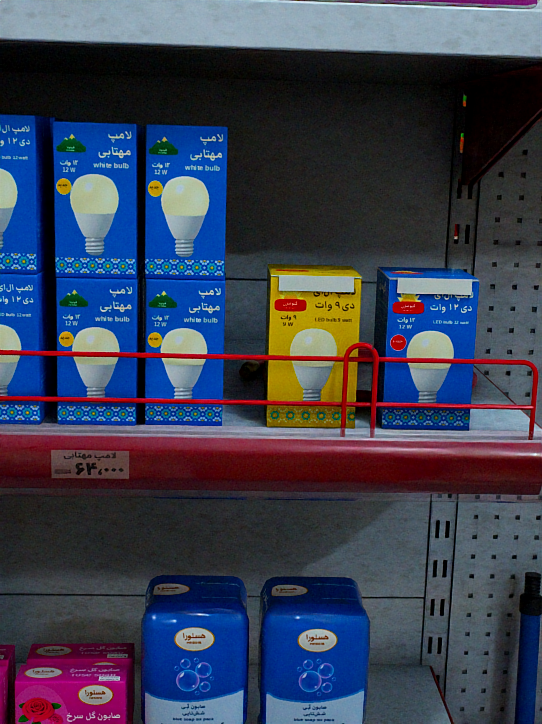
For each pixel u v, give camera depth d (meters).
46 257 0.842
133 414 0.833
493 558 1.273
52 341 0.871
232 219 1.179
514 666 1.303
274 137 1.162
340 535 1.262
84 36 0.748
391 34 0.757
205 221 0.808
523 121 0.937
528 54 0.764
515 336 1.216
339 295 0.823
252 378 1.012
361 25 0.755
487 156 1.063
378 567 1.273
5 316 0.811
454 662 1.298
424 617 1.287
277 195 1.175
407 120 1.165
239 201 1.175
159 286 0.817
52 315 0.868
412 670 1.285
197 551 1.258
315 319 0.826
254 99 1.153
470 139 1.138
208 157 0.798
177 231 0.808
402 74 0.976
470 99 1.141
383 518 1.260
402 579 1.277
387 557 1.271
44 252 0.833
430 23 0.757
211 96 1.150
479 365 1.221
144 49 0.775
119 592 1.265
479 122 1.099
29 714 0.884
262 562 1.265
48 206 0.844
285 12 0.751
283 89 1.152
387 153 1.171
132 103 1.148
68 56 0.872
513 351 1.219
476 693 1.308
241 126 1.158
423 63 0.831
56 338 0.890
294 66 0.911
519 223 1.189
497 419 0.889
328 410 0.842
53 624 1.270
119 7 0.745
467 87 1.128
